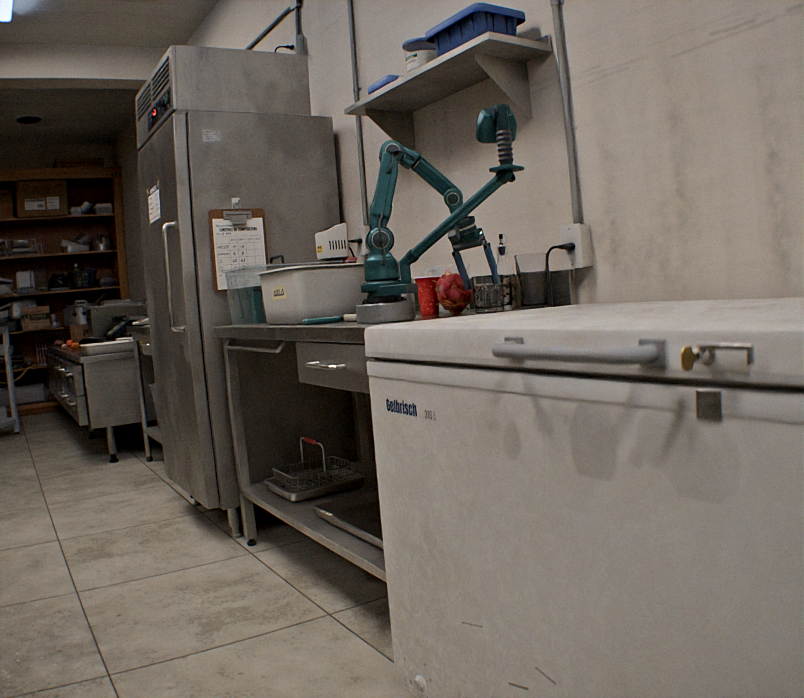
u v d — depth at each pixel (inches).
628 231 68.22
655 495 32.62
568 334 36.56
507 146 58.45
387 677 63.63
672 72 61.21
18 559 99.01
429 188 96.15
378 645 70.34
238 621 77.62
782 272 54.54
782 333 26.27
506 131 58.32
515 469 41.40
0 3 138.36
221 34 162.80
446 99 90.75
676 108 61.47
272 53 107.91
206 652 70.02
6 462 172.93
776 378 26.55
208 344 103.44
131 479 149.78
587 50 69.55
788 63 51.27
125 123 264.76
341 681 63.33
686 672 31.41
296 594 84.90
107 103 235.04
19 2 143.88
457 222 62.45
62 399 200.68
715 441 29.50
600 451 35.49
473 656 46.93
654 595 33.00
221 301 104.46
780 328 26.57
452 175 91.49
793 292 53.85
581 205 73.15
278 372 109.65
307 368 75.04
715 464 29.58
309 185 112.05
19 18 152.50
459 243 70.05
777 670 27.03
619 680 35.30
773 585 27.24
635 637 34.20
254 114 106.61
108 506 128.55
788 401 26.25
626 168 67.45
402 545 53.65
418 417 49.85
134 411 169.65
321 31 118.50
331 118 113.94
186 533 110.99
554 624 39.53
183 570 94.44
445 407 46.91
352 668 65.77
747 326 28.17
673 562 31.90
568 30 71.34
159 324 117.32
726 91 56.73
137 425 223.70
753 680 28.10
